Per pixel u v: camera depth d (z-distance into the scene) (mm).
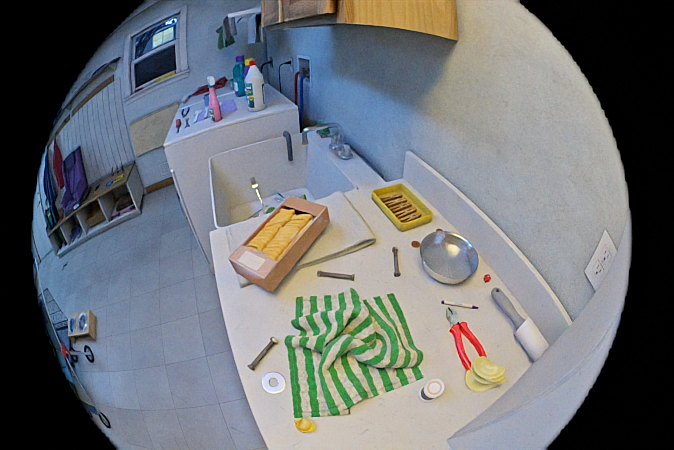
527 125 401
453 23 418
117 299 1573
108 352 1224
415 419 385
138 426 880
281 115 1285
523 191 478
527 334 432
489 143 530
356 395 410
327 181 1202
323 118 1438
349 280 617
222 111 1335
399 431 371
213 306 1607
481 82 468
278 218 641
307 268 643
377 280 615
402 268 636
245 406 1162
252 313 556
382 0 351
